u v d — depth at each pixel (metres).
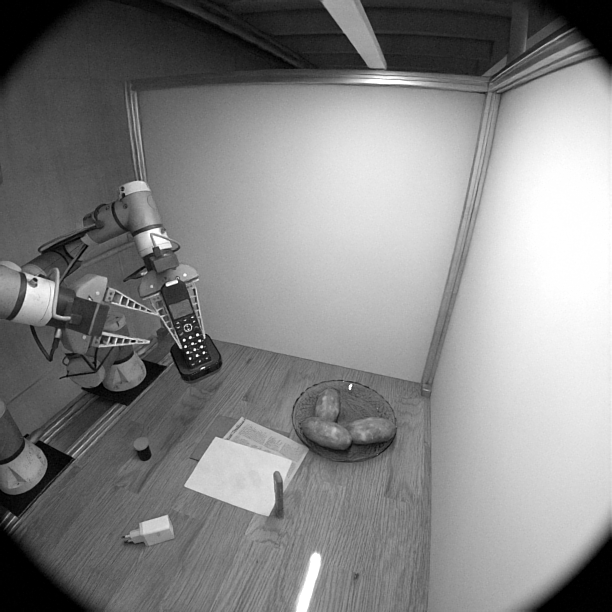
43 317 0.388
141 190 0.598
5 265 0.445
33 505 0.611
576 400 0.256
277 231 0.961
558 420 0.278
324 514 0.673
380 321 0.996
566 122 0.335
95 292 0.457
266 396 0.977
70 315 0.377
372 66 0.660
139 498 0.676
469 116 0.702
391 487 0.732
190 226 1.038
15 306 0.354
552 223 0.356
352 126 0.783
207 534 0.622
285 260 0.996
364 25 0.394
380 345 1.033
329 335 1.071
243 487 0.718
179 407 0.923
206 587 0.534
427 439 0.856
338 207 0.881
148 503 0.668
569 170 0.323
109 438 0.809
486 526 0.378
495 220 0.599
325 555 0.598
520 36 1.205
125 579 0.526
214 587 0.535
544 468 0.282
